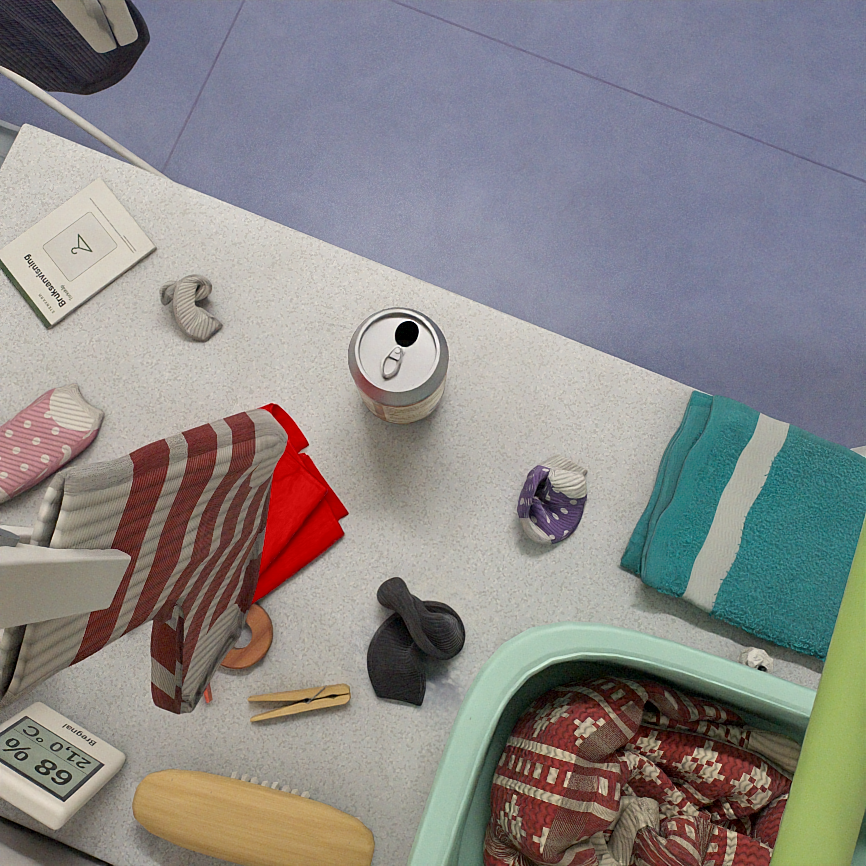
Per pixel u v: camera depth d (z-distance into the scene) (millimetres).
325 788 592
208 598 258
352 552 615
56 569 128
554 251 1563
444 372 531
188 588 223
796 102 1608
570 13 1629
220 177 1577
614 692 545
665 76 1613
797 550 595
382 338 522
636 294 1554
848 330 1548
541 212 1574
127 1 268
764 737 556
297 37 1617
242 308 639
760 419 605
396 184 1578
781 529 598
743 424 605
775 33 1627
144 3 1623
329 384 631
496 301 1549
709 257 1565
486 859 558
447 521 618
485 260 1560
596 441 627
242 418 209
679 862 513
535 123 1597
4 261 638
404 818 590
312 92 1602
